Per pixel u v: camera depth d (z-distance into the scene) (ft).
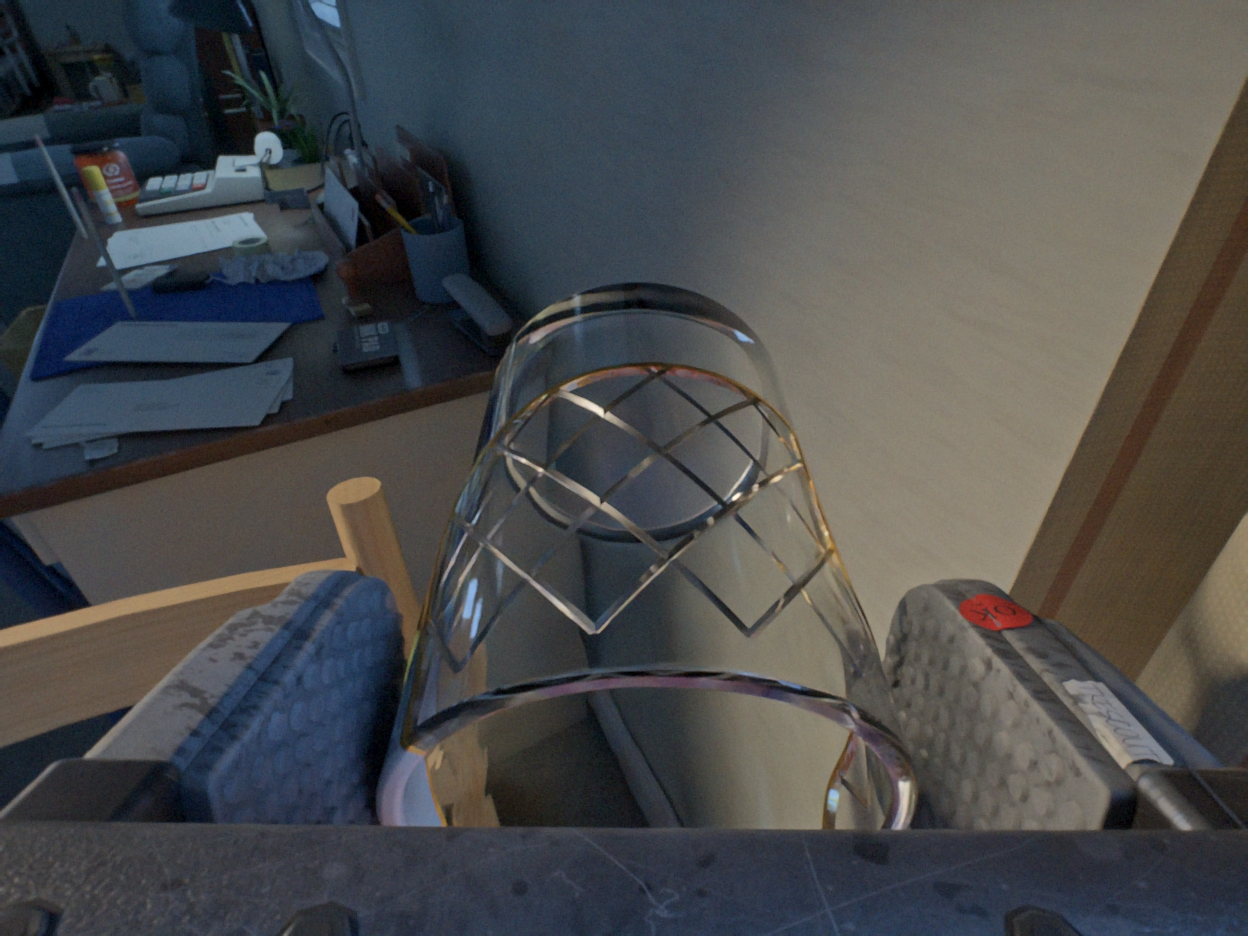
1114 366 0.537
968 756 0.288
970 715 0.292
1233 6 0.693
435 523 3.069
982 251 1.028
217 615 1.247
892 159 1.124
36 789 0.191
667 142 1.712
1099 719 0.233
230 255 3.807
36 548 2.407
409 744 0.286
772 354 1.581
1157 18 0.753
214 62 14.317
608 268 2.252
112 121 9.281
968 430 1.149
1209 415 0.588
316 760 0.274
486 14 2.557
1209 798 0.198
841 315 1.340
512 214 2.981
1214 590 0.380
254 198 4.546
